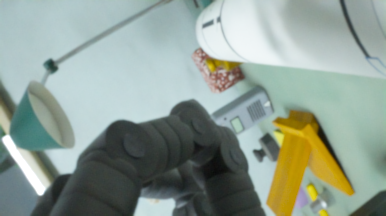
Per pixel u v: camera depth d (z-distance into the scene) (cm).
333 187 48.6
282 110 53.7
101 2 74.9
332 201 50.5
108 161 7.6
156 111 81.0
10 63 73.9
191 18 78.5
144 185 13.0
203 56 64.3
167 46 78.8
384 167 29.2
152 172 8.4
